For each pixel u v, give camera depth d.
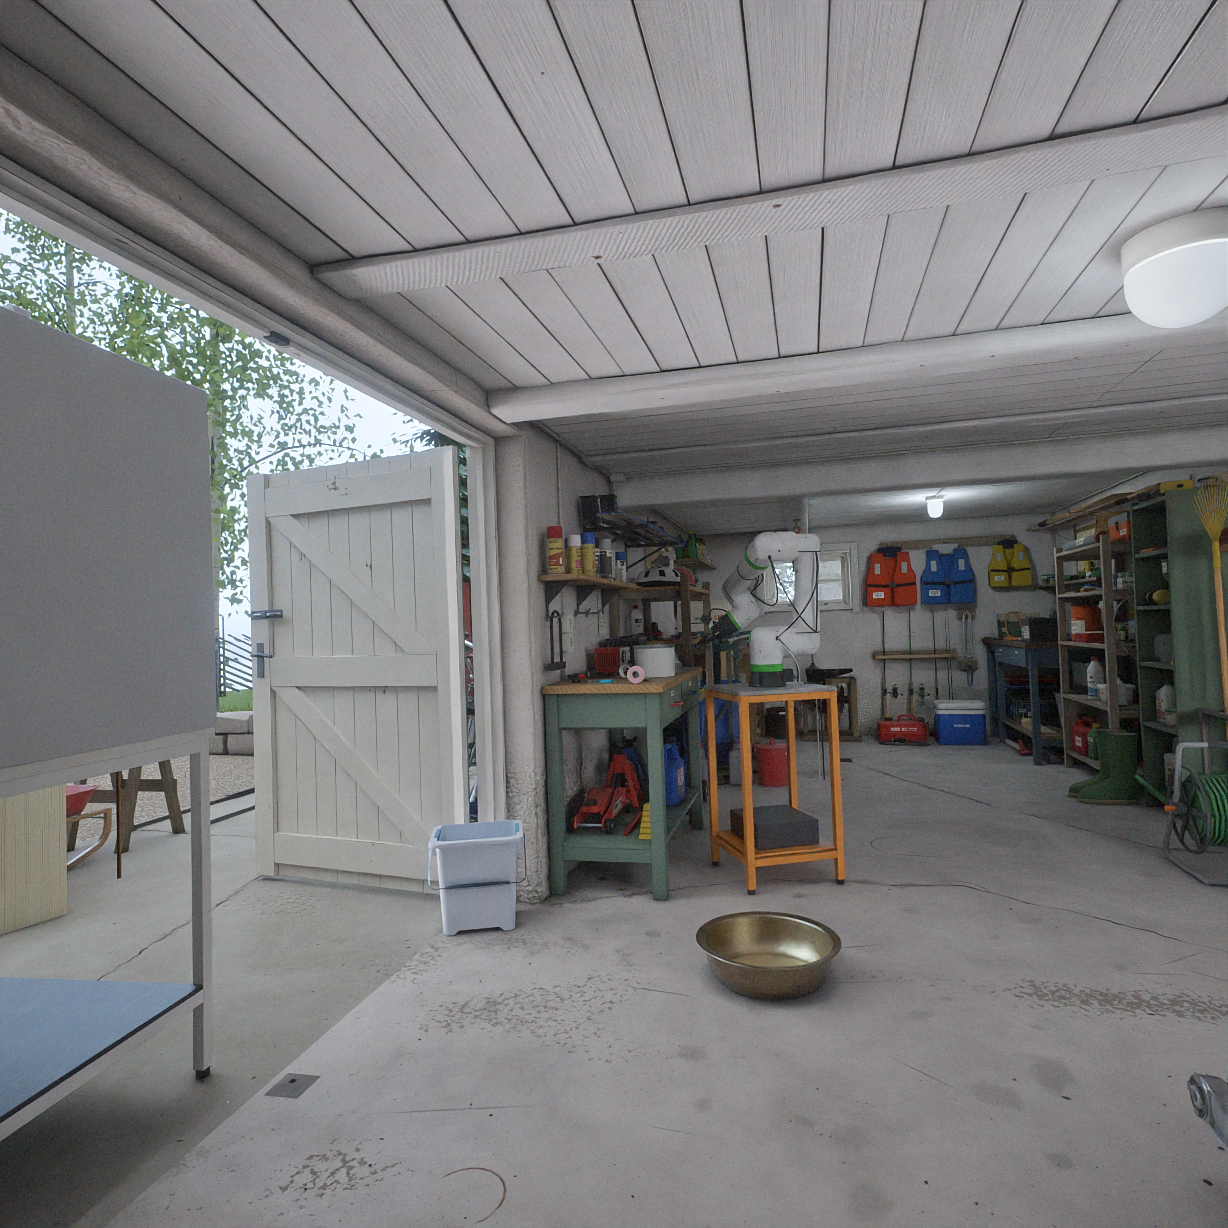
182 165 1.408
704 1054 1.970
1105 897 2.965
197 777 1.976
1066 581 6.011
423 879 3.155
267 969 2.575
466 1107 1.793
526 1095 1.828
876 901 2.974
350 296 1.895
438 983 2.416
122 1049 1.728
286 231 1.636
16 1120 1.498
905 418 3.342
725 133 1.359
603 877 3.345
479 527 3.104
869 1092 1.799
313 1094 1.872
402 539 3.230
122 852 4.074
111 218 1.448
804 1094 1.797
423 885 3.187
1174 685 3.892
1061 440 3.857
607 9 1.084
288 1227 1.468
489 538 3.110
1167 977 2.327
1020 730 5.863
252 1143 1.709
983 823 4.025
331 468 3.385
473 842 2.755
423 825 3.171
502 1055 1.999
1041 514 6.780
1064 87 1.288
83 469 1.657
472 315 2.084
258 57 1.155
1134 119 1.384
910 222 1.689
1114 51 1.217
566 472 3.623
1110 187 1.593
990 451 3.932
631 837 3.187
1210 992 2.236
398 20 1.092
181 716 1.895
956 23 1.140
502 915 2.801
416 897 3.196
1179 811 3.249
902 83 1.256
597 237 1.647
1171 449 3.743
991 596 6.869
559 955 2.581
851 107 1.308
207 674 1.986
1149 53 1.227
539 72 1.197
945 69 1.231
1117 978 2.323
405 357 2.195
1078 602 5.235
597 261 1.750
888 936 2.650
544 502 3.302
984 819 4.102
